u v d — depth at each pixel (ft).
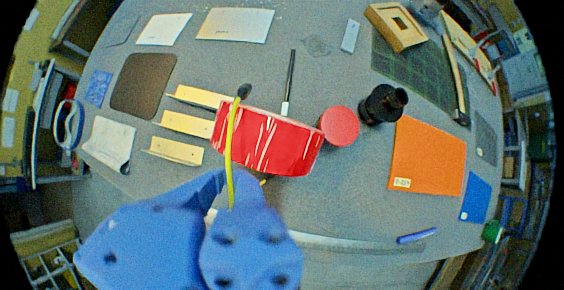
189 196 0.221
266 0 0.961
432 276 3.495
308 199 0.904
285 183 0.908
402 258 0.877
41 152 1.820
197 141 0.920
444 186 0.881
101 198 3.698
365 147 0.914
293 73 0.933
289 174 0.527
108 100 0.939
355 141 0.915
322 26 0.948
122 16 0.986
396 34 0.820
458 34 0.904
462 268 2.723
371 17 0.907
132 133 0.916
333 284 3.578
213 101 0.922
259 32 0.937
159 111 0.929
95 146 0.870
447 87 0.928
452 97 0.924
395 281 3.540
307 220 0.899
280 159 0.498
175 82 0.936
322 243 0.888
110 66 0.954
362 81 0.930
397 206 0.897
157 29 0.950
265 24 0.940
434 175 0.886
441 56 0.942
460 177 0.881
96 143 0.894
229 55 0.941
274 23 0.950
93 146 0.860
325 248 0.886
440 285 2.758
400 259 0.877
